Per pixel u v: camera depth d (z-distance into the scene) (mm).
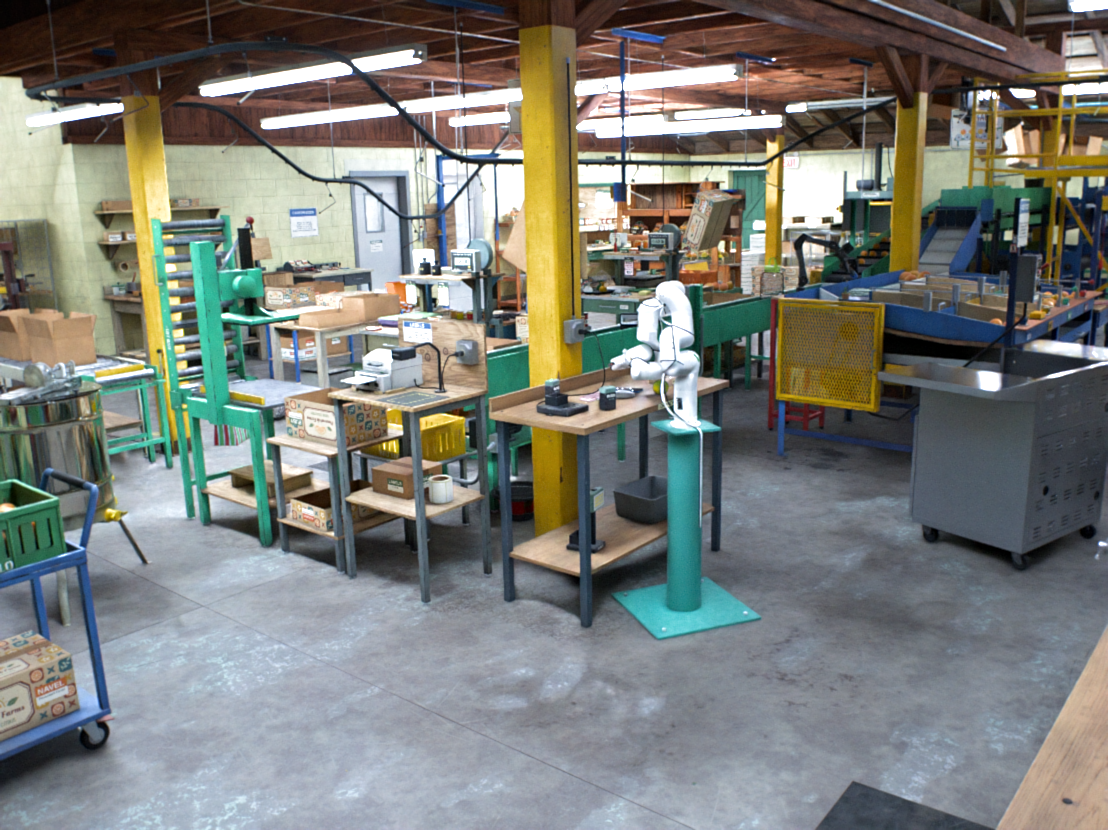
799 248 6930
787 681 3587
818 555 4801
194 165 10813
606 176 16759
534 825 2804
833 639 3908
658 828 2775
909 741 3169
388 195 13267
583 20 4392
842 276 9657
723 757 3117
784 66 9809
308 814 2873
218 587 4588
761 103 13044
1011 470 4454
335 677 3703
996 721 3266
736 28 7694
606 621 4133
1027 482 4397
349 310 8313
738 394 8548
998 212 8558
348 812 2880
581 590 4054
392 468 4587
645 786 2976
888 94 14631
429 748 3212
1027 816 1387
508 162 6331
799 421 7522
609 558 4202
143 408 6684
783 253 17037
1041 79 10070
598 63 9321
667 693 3528
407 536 5041
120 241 10024
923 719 3297
